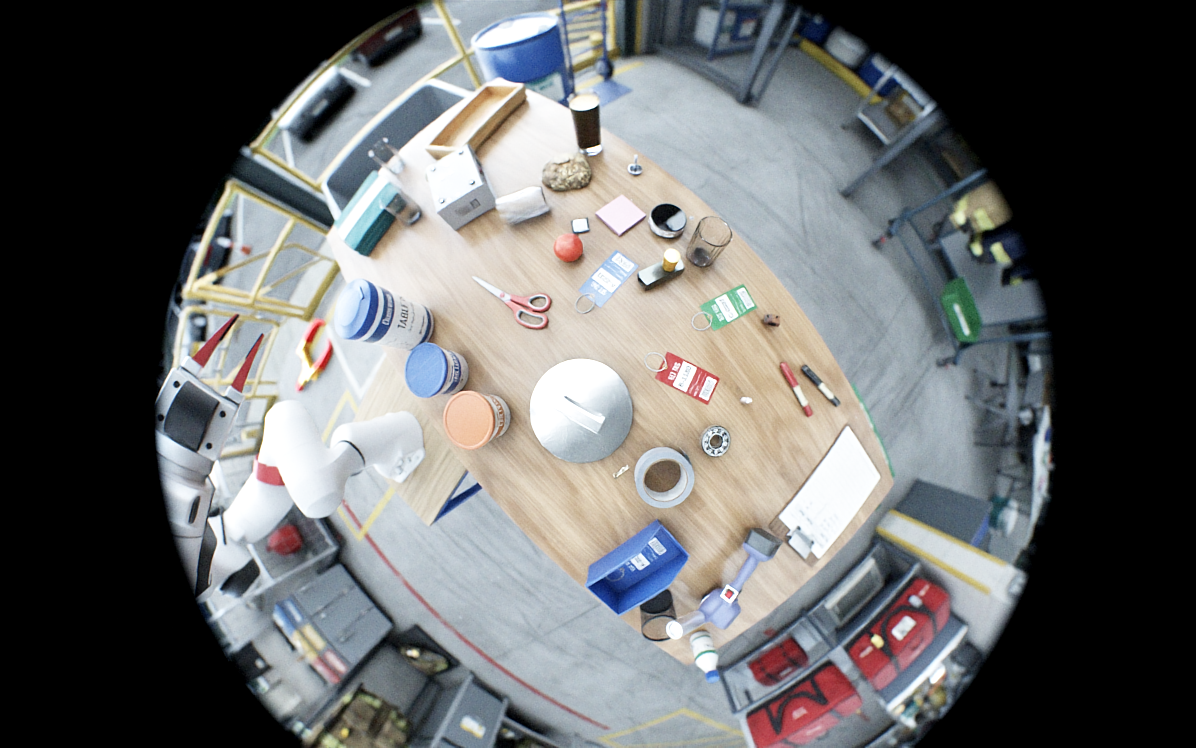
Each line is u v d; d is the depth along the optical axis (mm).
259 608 727
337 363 1430
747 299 491
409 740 765
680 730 1579
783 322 492
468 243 504
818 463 510
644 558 533
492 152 483
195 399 63
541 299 508
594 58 1102
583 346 512
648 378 512
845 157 1160
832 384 496
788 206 1245
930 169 1046
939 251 1159
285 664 676
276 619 796
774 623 1446
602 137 472
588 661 1515
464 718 1150
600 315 507
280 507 289
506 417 504
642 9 697
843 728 1597
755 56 729
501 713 1395
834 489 507
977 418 1247
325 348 1427
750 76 899
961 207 521
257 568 228
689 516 528
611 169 480
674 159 1255
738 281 490
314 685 754
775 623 1446
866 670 726
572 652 1512
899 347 1271
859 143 1124
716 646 553
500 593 1491
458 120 446
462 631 1542
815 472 507
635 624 553
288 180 557
